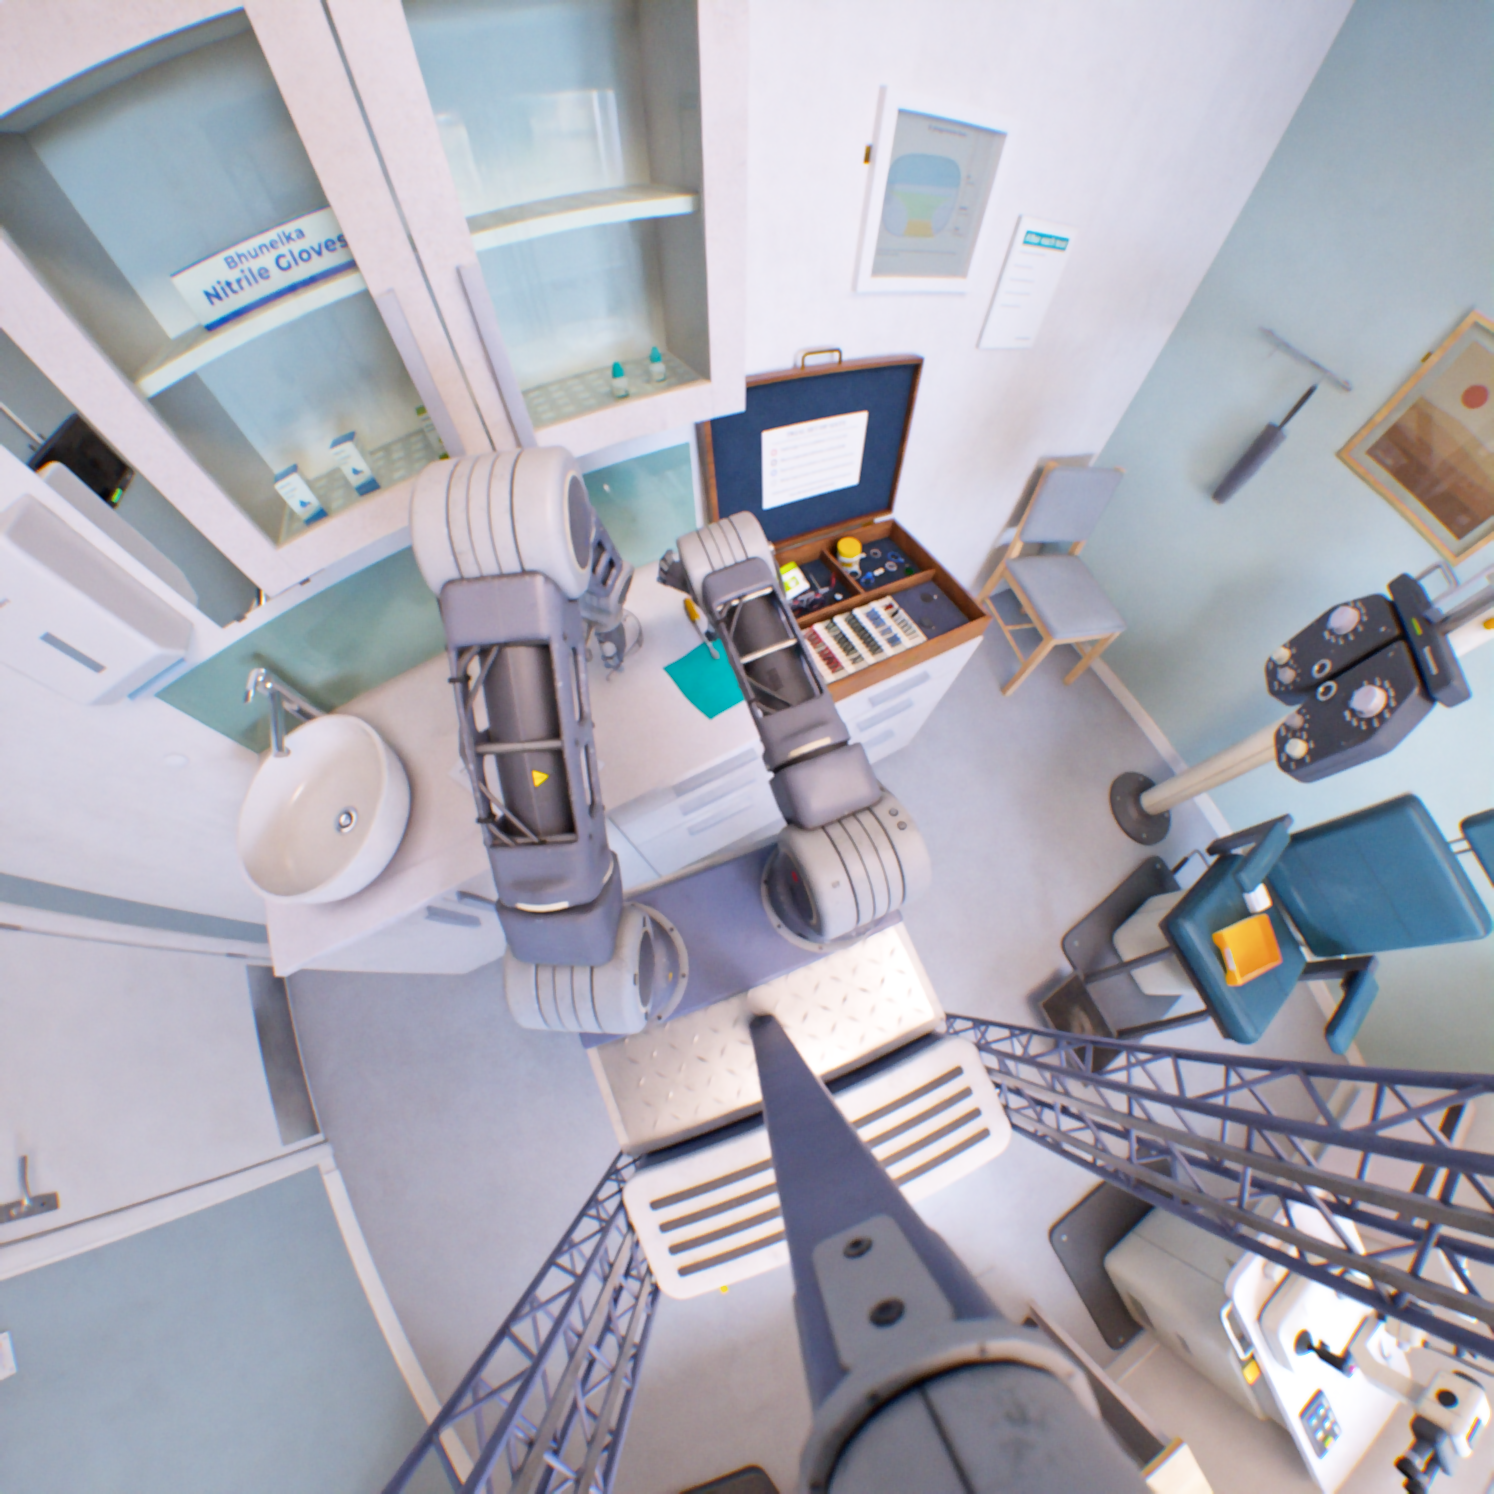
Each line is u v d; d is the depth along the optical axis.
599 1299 0.283
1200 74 0.378
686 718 0.970
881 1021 0.548
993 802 1.871
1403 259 0.449
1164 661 1.781
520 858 0.299
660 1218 0.408
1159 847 1.787
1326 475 0.906
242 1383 0.534
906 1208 0.093
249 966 1.353
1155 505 1.500
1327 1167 1.008
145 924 0.999
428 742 0.945
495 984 1.566
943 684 1.405
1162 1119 1.337
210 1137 0.889
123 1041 0.783
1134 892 1.681
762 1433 0.941
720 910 0.565
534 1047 1.484
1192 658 1.647
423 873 0.831
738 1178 0.426
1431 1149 0.083
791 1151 0.153
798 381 0.850
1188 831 1.816
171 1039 0.928
